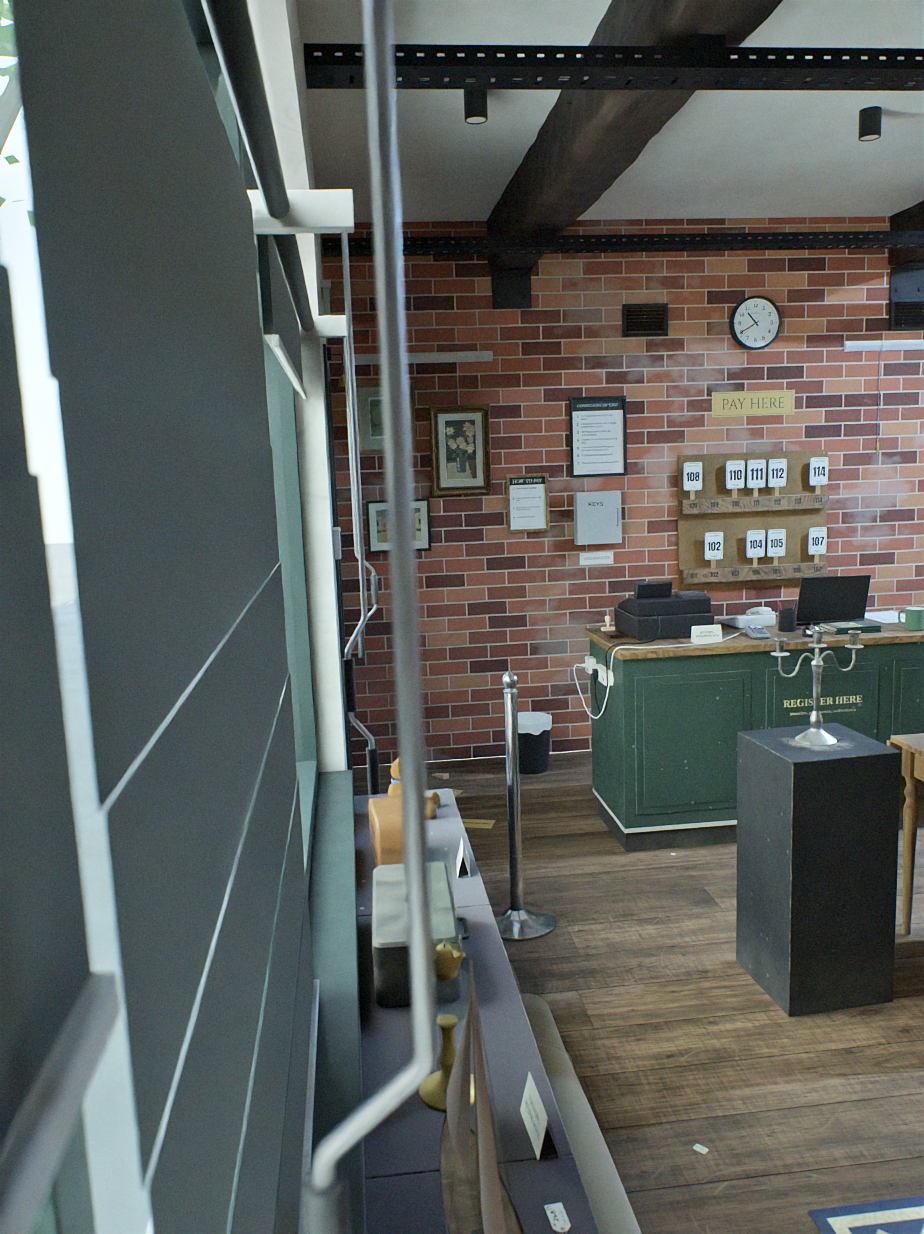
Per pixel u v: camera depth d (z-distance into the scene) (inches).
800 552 232.25
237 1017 37.94
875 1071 108.97
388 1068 80.19
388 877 102.29
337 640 145.38
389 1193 66.36
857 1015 119.91
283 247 83.87
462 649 226.82
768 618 182.52
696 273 219.97
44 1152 13.46
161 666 28.21
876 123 151.64
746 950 130.21
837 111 152.93
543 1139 71.07
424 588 223.65
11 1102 13.50
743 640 170.42
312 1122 66.40
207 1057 30.74
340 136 155.61
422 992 19.66
